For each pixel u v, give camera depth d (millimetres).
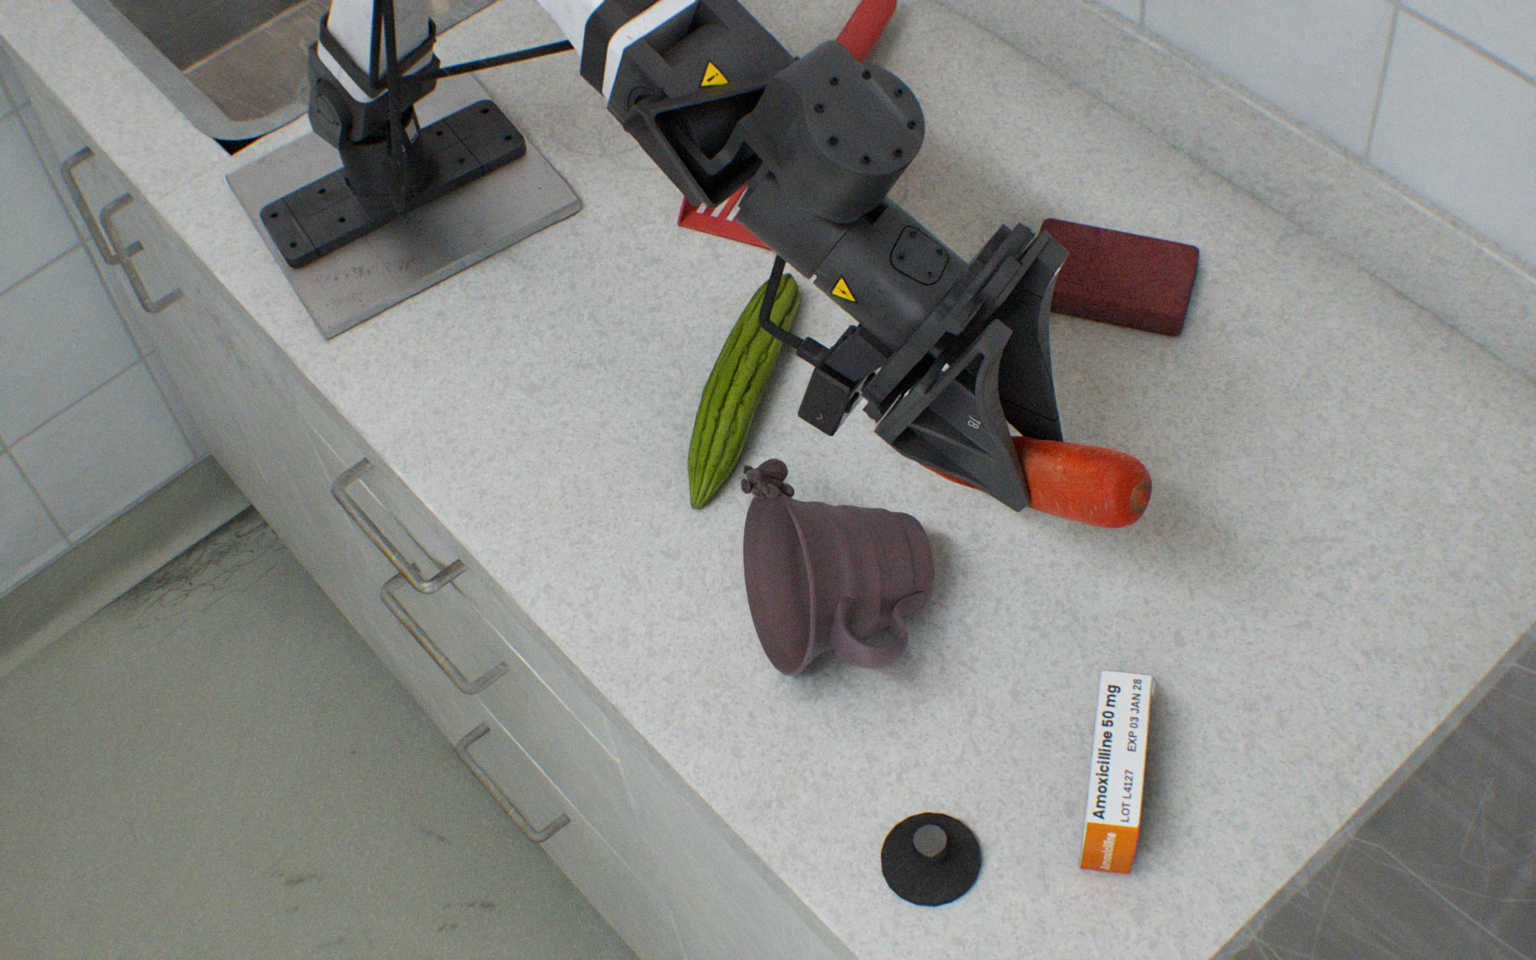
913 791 948
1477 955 257
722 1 840
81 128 1397
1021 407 895
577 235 1238
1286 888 270
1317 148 1118
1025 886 907
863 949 894
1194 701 964
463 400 1152
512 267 1225
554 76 1352
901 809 942
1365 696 955
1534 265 1033
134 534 2203
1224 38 1144
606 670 1014
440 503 1101
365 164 1216
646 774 1147
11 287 1849
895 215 833
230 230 1281
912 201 1228
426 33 1110
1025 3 1277
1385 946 260
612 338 1174
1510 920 259
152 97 1395
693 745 978
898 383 870
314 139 1318
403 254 1228
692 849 1174
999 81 1300
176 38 1692
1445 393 1080
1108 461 844
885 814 941
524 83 1351
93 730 2088
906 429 874
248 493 2095
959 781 949
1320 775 928
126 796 2026
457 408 1149
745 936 1210
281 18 1761
